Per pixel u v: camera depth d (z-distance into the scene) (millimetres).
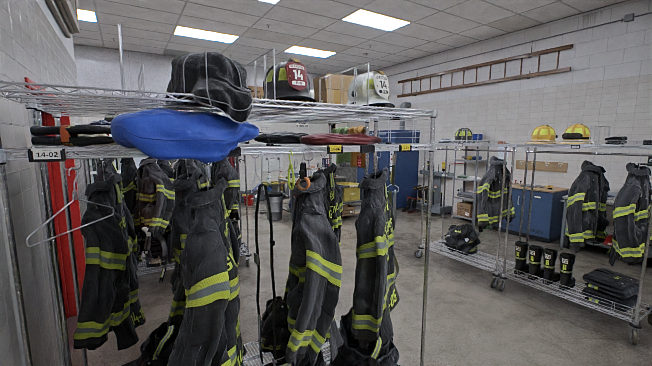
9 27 1614
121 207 1816
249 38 6792
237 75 1240
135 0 4937
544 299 3679
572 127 3339
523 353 2750
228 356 1259
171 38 6791
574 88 5615
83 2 5007
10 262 932
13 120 1552
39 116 1368
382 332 1760
